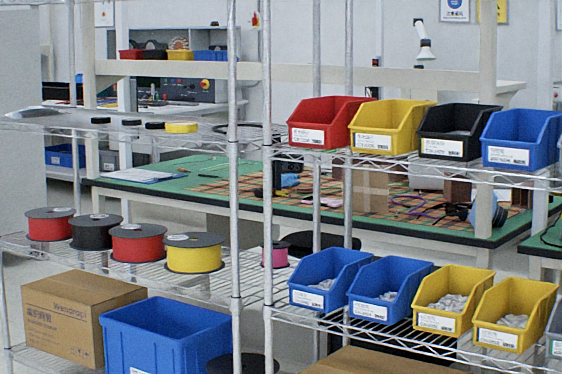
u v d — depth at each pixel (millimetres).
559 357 1974
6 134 4747
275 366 2783
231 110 2389
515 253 5133
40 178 4982
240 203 3072
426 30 5597
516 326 2159
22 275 4759
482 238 2542
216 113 6782
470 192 3039
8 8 8177
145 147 5883
